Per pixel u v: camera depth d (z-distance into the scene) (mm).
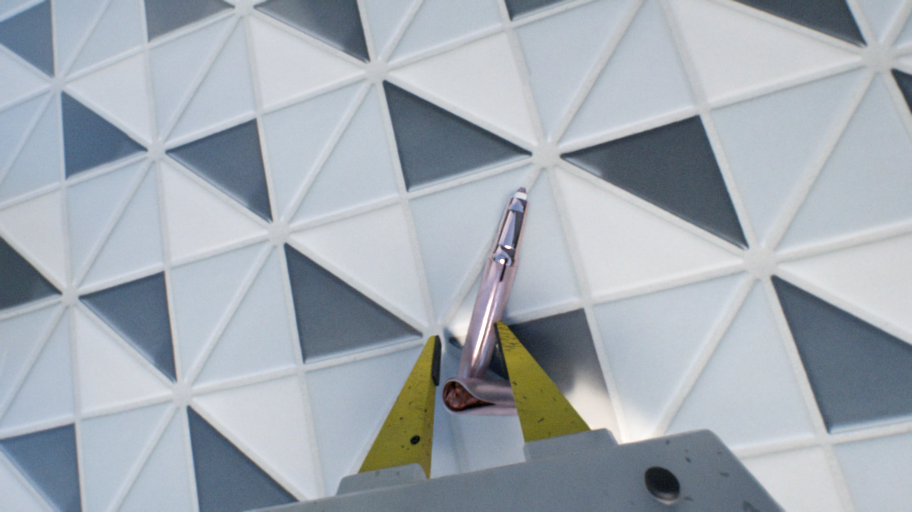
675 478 60
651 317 168
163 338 215
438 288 188
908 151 157
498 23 199
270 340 202
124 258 227
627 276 172
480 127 194
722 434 158
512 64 195
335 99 212
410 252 193
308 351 198
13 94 263
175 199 225
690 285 167
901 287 152
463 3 204
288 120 217
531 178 186
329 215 205
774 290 161
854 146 161
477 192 190
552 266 179
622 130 180
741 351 160
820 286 157
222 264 214
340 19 218
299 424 194
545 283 179
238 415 201
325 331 197
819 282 158
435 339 164
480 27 201
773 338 159
